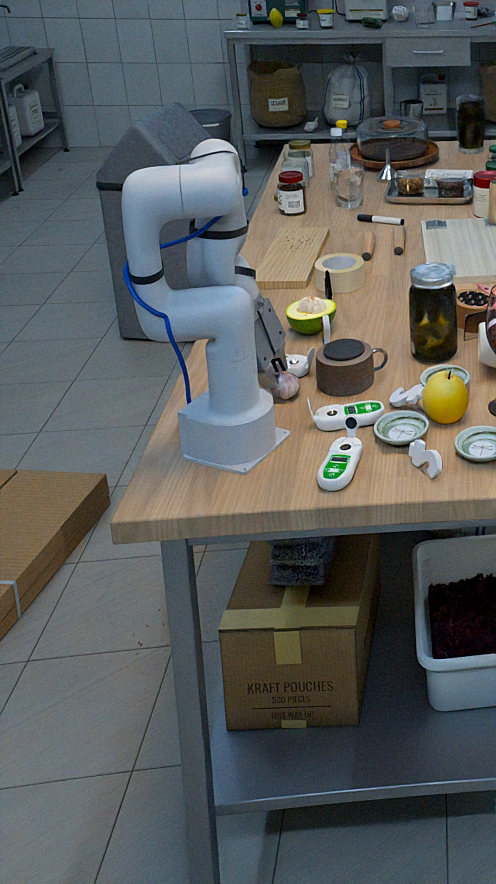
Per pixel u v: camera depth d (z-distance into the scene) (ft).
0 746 7.620
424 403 5.885
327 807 7.052
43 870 6.783
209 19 20.535
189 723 5.840
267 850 6.803
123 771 7.373
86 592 8.980
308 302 6.907
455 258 8.055
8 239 16.519
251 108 19.980
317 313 6.893
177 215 5.098
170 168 5.088
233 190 5.111
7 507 9.528
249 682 6.543
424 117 20.674
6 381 12.343
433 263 6.623
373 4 19.472
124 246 12.756
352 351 6.247
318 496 5.290
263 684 6.550
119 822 7.030
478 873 6.637
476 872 6.642
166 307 5.252
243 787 6.307
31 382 12.307
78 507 9.511
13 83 20.724
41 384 12.254
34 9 20.270
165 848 6.851
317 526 5.246
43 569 9.003
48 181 19.190
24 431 11.328
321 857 6.750
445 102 20.756
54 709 7.879
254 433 5.522
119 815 7.074
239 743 6.583
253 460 5.566
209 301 5.311
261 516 5.201
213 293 5.343
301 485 5.380
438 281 6.388
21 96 19.574
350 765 6.414
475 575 7.697
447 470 5.486
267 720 6.642
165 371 12.484
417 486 5.357
